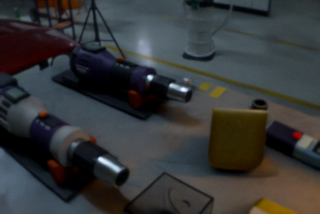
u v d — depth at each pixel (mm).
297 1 5600
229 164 455
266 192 420
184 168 480
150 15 4648
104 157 408
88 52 699
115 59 683
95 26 2700
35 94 718
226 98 668
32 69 3020
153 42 3552
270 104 637
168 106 649
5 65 1097
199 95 685
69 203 419
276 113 605
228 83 2585
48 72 829
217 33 3783
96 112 638
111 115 626
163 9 4967
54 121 465
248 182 442
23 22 1618
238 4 4696
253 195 417
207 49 3040
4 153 520
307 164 462
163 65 2963
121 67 649
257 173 457
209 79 2665
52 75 810
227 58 3066
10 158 508
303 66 2847
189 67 2901
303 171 449
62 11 4305
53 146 433
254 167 446
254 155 447
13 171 478
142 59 3114
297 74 2693
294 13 4721
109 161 400
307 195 403
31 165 481
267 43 3437
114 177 384
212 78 2680
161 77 606
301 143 473
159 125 589
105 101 663
